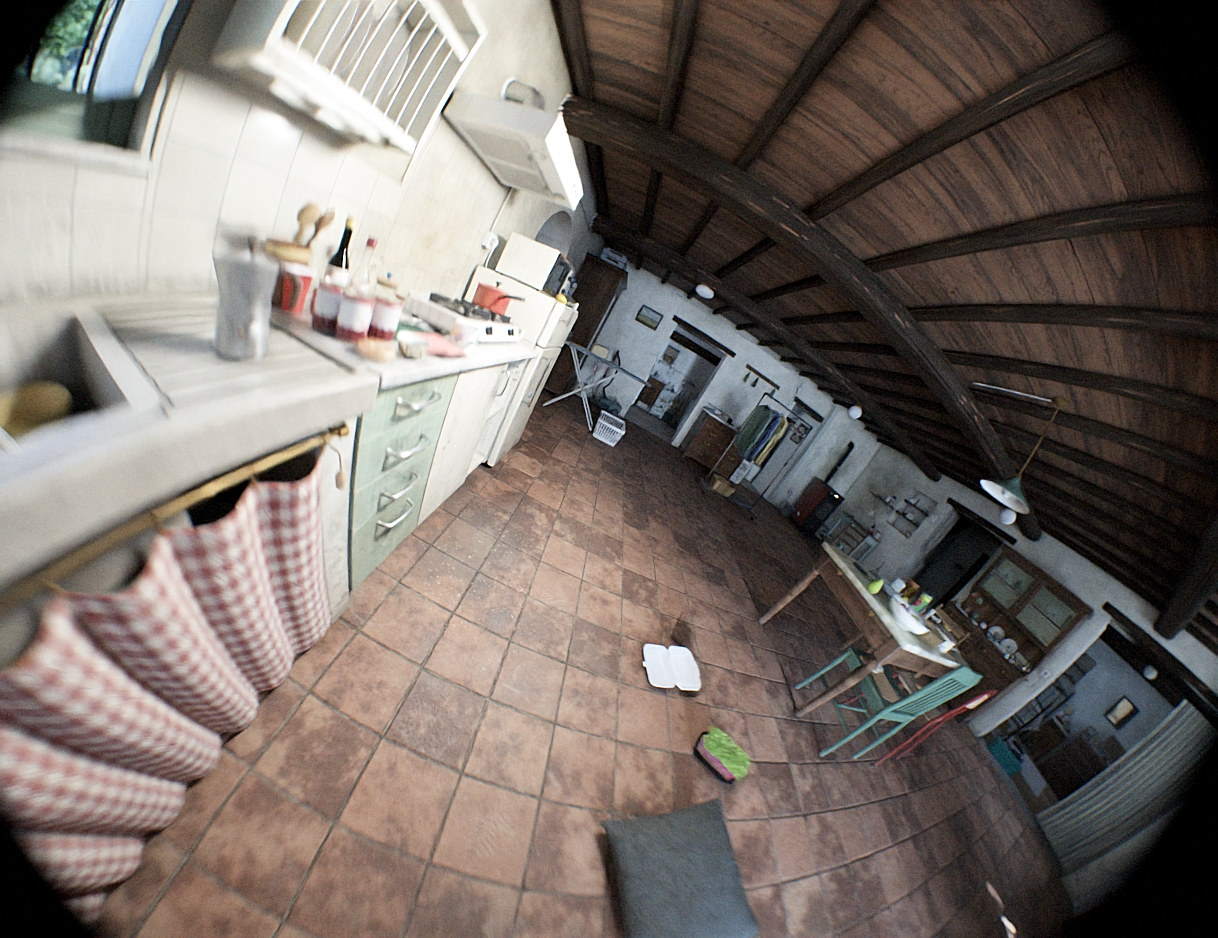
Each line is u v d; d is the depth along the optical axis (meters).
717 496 4.034
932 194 0.603
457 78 0.446
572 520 1.944
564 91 1.059
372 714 0.588
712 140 1.125
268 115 0.272
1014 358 0.842
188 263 0.312
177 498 0.211
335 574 0.666
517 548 1.494
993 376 1.094
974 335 1.012
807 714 1.211
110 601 0.100
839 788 0.801
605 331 4.855
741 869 0.477
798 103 0.649
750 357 4.702
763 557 2.935
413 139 0.511
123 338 0.175
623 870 0.413
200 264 0.339
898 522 3.983
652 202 2.064
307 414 0.357
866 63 0.351
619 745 0.824
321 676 0.590
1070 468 0.835
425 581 1.065
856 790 0.791
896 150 0.563
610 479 2.793
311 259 0.624
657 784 0.726
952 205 0.569
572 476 2.481
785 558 3.239
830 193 1.008
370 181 0.635
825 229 1.283
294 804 0.302
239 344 0.294
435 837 0.399
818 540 5.005
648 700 1.035
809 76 0.487
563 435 3.187
